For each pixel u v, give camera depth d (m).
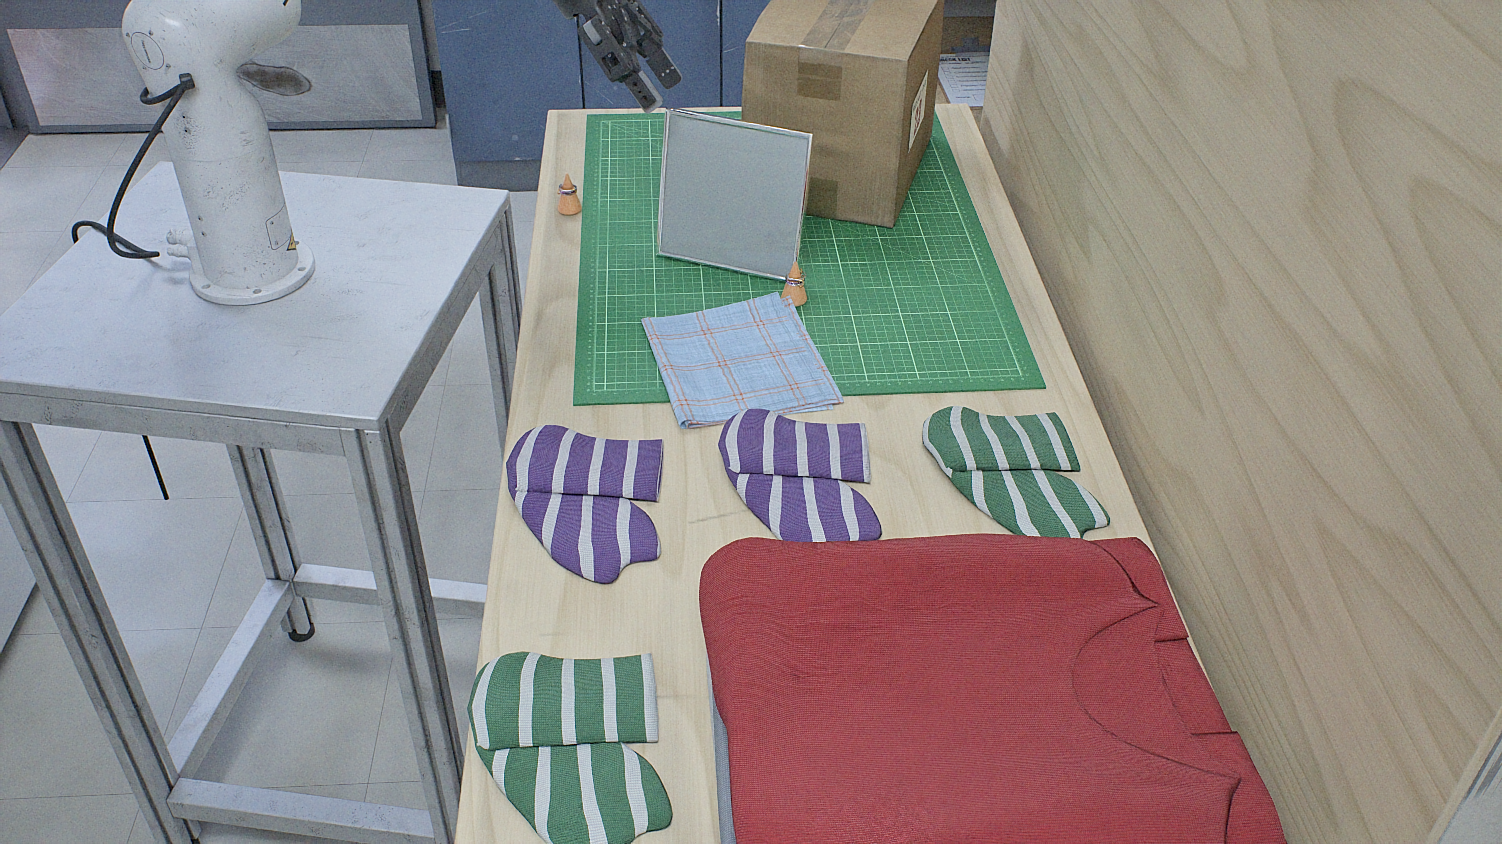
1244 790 0.864
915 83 1.459
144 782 1.674
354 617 2.114
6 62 3.236
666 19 2.911
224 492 2.338
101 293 1.378
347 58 3.281
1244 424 0.981
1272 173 0.923
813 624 0.942
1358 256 0.811
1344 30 0.820
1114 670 0.947
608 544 1.098
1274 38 0.915
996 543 1.008
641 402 1.257
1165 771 0.865
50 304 1.362
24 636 2.075
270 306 1.364
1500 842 0.761
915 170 1.592
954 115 1.736
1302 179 0.880
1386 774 0.795
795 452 1.177
